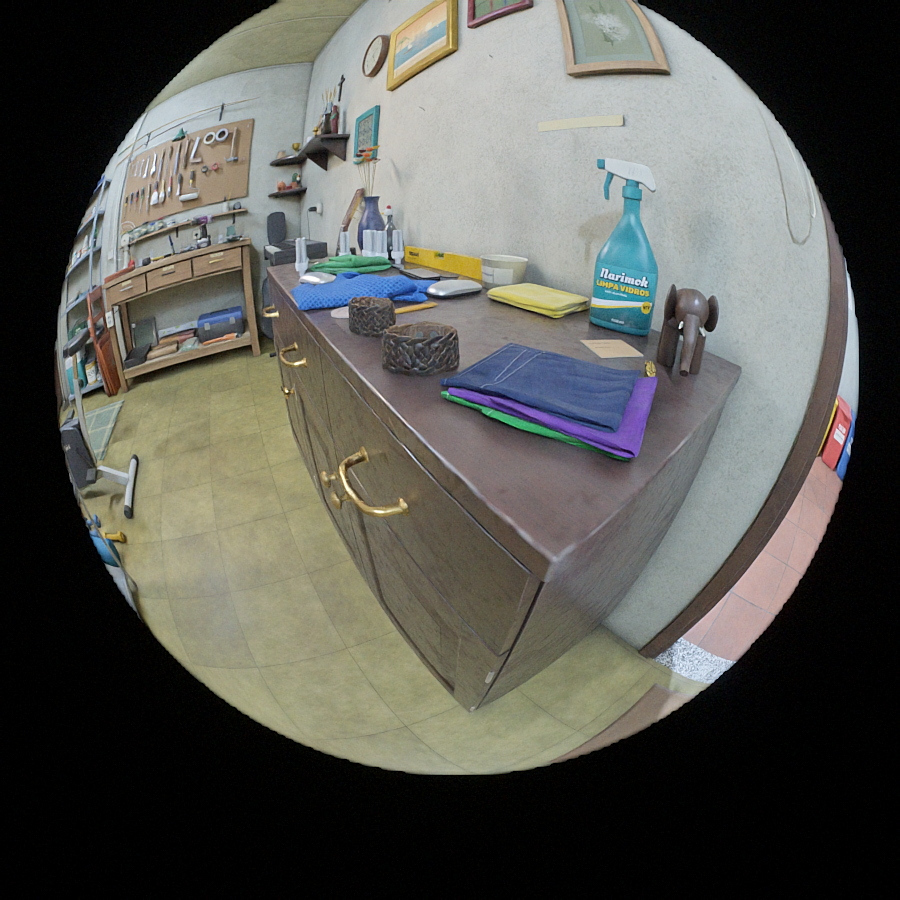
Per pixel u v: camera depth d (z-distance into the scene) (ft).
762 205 1.016
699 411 0.984
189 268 6.105
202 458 4.322
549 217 2.253
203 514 3.342
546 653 1.353
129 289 5.115
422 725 1.531
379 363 1.267
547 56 1.718
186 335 7.272
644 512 1.004
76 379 2.163
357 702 1.685
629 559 1.286
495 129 2.401
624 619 2.230
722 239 1.306
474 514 0.728
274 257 5.283
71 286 3.866
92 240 3.776
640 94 1.343
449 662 1.385
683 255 1.539
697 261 1.476
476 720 1.604
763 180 0.941
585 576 0.882
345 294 1.943
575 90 1.695
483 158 2.611
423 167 3.350
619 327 1.676
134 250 5.842
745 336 1.321
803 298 0.943
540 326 1.713
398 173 3.801
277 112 6.955
